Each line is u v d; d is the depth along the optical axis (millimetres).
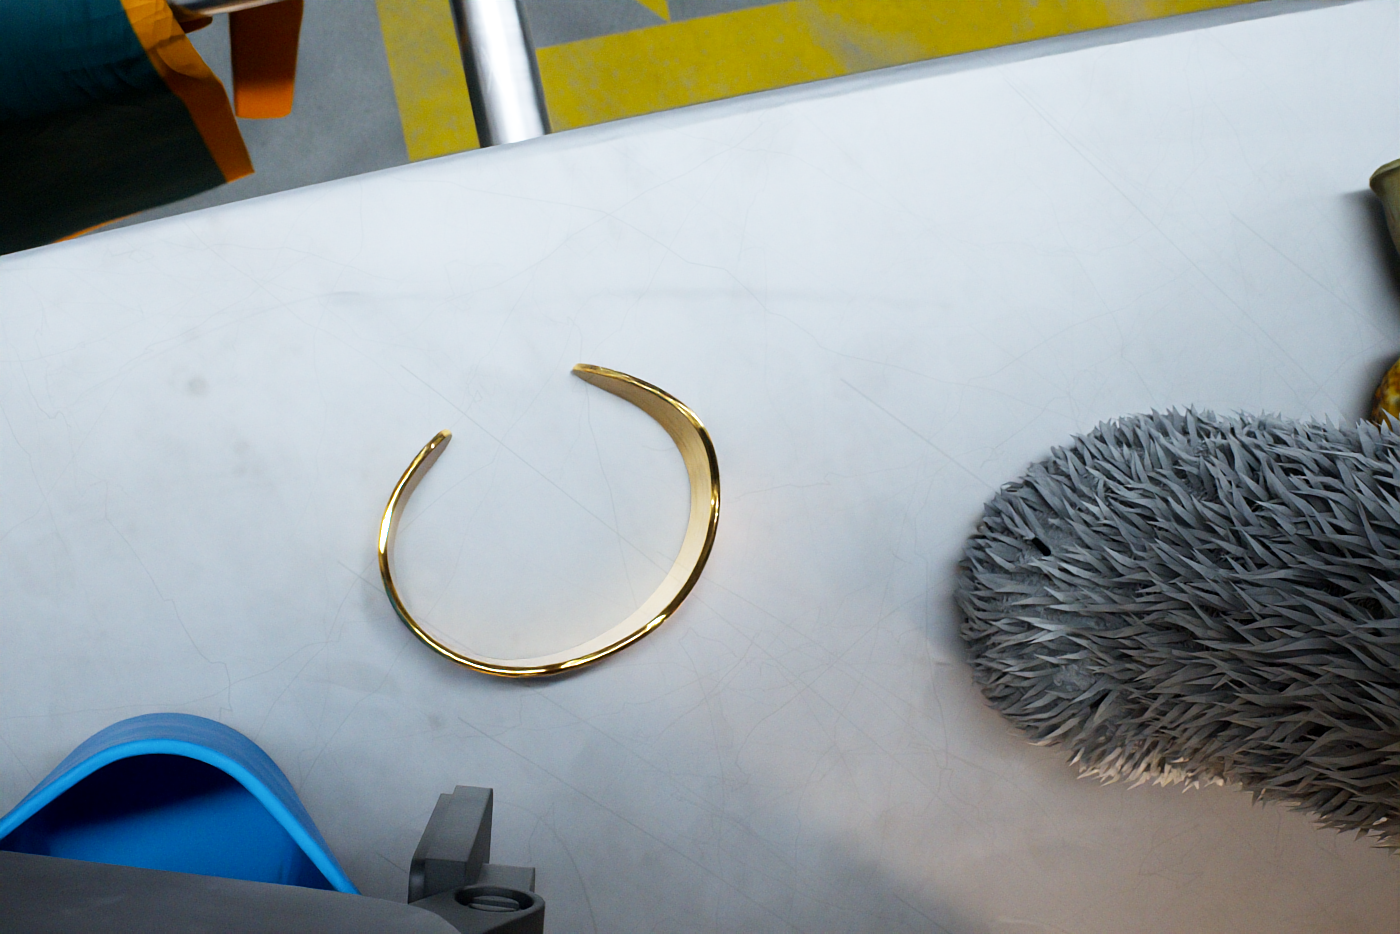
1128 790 393
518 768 364
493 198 360
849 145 375
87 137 456
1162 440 343
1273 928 402
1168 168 391
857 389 377
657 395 353
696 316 369
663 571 369
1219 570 299
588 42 1168
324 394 354
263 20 562
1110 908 393
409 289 357
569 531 365
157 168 554
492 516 361
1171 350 392
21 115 401
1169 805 395
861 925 380
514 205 361
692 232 368
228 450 350
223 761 254
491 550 362
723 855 373
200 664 350
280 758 354
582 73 1168
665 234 367
